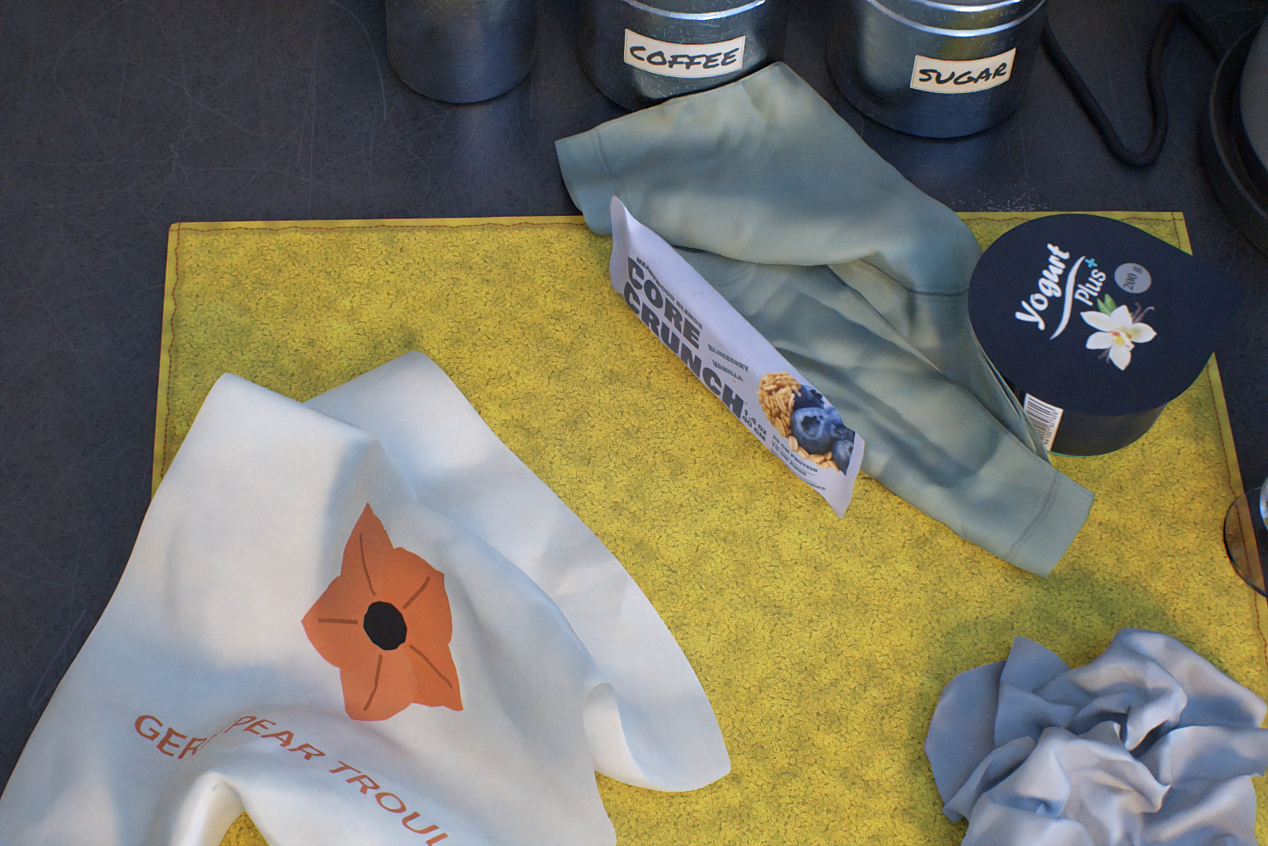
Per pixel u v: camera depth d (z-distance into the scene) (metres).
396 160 1.172
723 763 0.997
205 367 1.097
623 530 1.058
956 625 1.038
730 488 1.072
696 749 0.998
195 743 0.989
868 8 1.145
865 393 1.095
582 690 0.903
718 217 1.124
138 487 1.066
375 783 0.945
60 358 1.102
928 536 1.062
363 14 1.224
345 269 1.130
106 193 1.156
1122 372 1.039
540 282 1.130
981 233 1.155
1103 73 1.222
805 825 0.984
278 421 1.026
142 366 1.102
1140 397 1.032
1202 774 0.981
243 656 1.011
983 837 0.950
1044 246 1.075
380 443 1.024
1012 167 1.185
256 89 1.194
